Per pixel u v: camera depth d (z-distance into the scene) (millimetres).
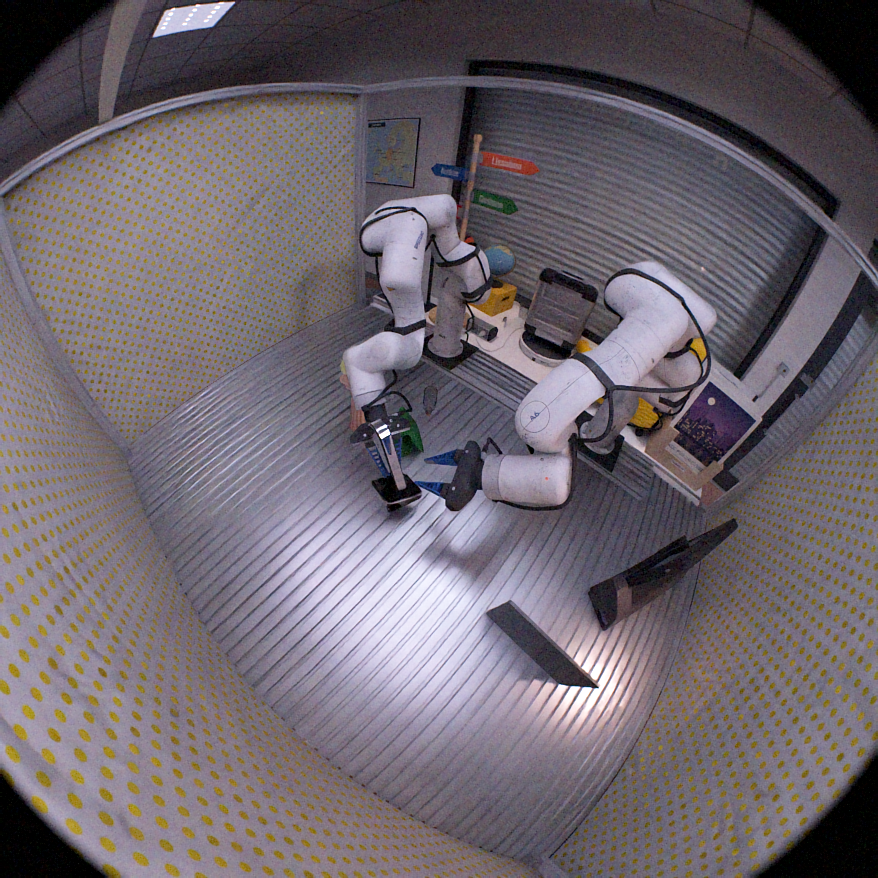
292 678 478
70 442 367
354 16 884
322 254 1025
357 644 547
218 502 695
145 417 769
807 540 307
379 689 501
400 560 684
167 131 314
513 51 951
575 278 1623
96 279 417
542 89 389
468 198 1508
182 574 561
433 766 392
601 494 829
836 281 567
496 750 419
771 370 1271
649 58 522
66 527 237
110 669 156
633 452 894
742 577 474
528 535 737
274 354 1073
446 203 555
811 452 387
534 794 341
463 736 439
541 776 370
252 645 504
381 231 530
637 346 366
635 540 754
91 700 95
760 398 1418
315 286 1099
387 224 520
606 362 379
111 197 319
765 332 1226
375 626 580
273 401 924
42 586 127
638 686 491
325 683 484
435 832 271
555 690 503
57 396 365
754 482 606
